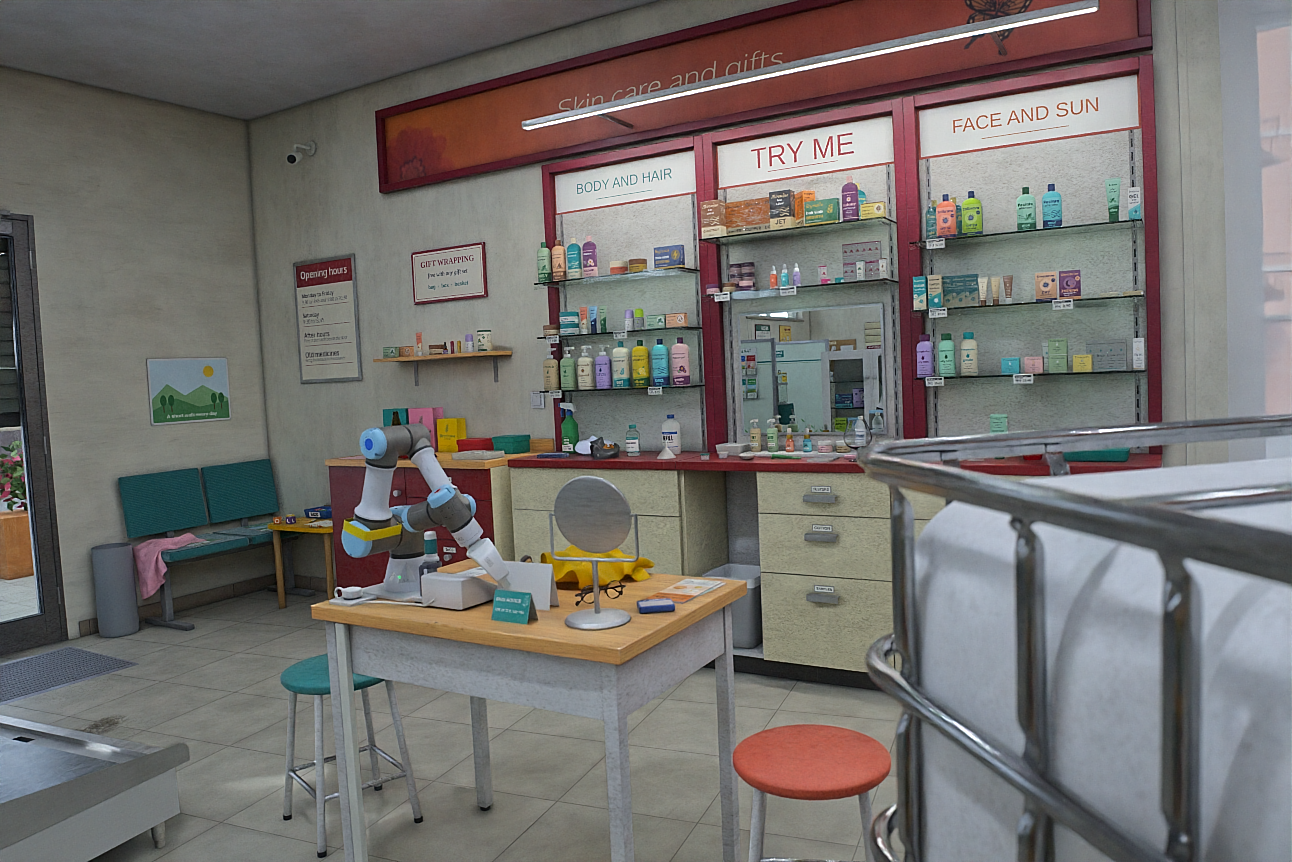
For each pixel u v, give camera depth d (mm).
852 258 3725
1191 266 3211
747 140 4015
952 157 3582
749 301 4071
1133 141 3252
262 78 4971
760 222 3917
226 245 5622
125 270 5066
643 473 3937
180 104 5327
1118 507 573
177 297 5339
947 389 3663
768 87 3950
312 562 5740
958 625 852
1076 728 680
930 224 3557
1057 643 722
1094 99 3306
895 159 3658
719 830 2525
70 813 2269
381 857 2451
